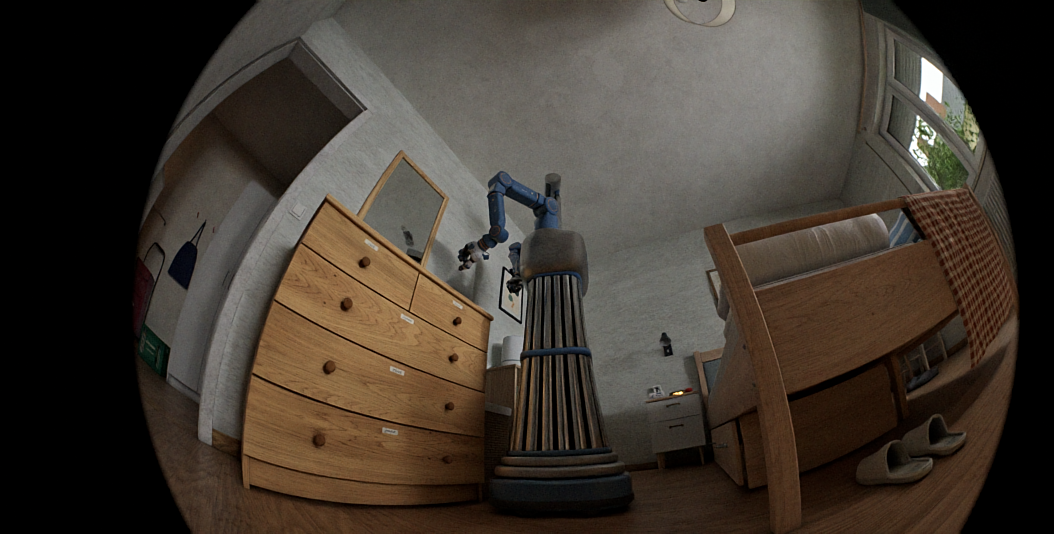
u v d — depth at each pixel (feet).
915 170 2.725
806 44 2.930
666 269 9.888
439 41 3.708
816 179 7.167
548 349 3.696
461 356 3.724
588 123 6.333
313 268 1.849
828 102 4.299
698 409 6.323
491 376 5.794
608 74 5.066
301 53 1.597
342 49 2.522
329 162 3.010
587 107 5.903
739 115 5.706
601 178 8.013
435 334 3.356
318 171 2.810
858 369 2.755
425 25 3.199
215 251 2.439
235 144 2.623
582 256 4.432
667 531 1.641
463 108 5.523
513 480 2.690
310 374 1.648
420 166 5.349
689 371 8.026
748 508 1.641
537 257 4.372
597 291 10.706
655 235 10.388
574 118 6.182
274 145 3.990
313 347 1.742
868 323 1.179
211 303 2.355
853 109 4.031
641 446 7.613
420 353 3.038
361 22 2.355
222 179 2.536
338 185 3.248
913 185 2.970
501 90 5.263
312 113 3.932
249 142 3.153
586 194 8.559
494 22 3.594
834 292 1.394
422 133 5.457
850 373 3.008
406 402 2.640
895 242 1.709
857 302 1.273
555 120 6.204
